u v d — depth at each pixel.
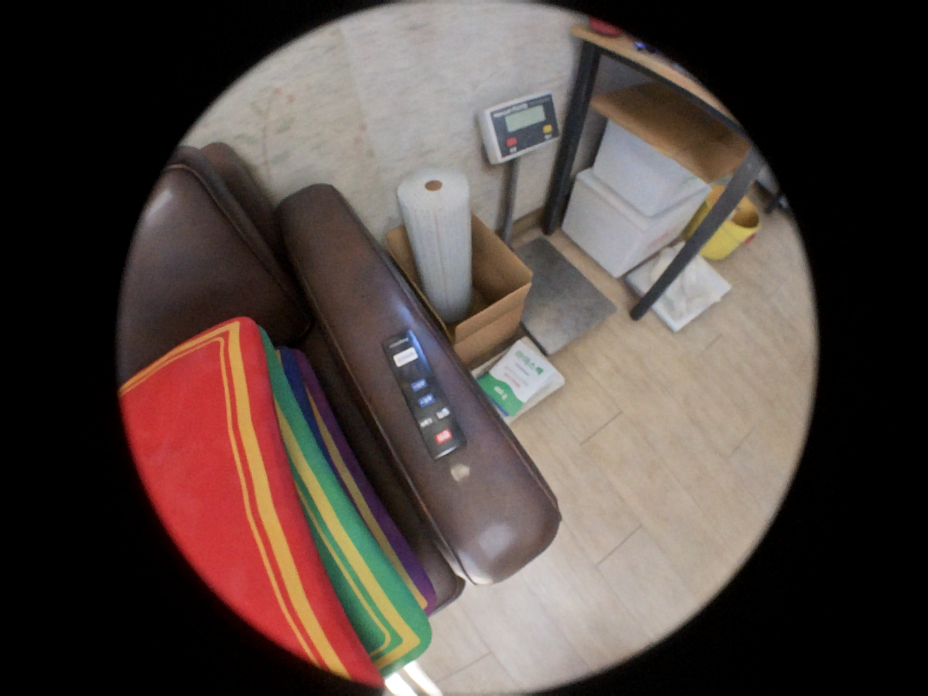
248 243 0.428
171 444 0.243
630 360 1.027
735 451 0.879
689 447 0.895
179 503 0.217
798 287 1.149
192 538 0.205
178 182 0.314
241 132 0.488
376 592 0.253
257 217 0.480
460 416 0.384
